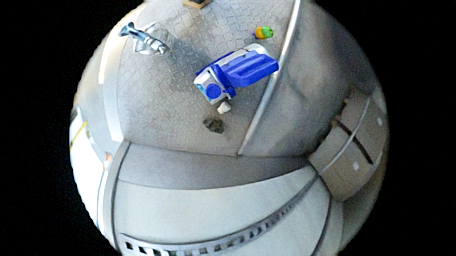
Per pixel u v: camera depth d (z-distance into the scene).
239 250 0.219
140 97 0.270
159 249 0.097
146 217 0.186
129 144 0.351
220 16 0.154
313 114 0.743
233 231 0.302
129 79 0.195
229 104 0.445
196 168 0.503
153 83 0.263
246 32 0.224
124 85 0.195
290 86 0.458
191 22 0.148
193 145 0.549
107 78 0.111
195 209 0.330
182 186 0.383
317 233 0.296
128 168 0.274
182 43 0.204
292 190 0.702
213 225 0.300
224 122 0.508
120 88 0.190
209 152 0.633
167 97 0.326
